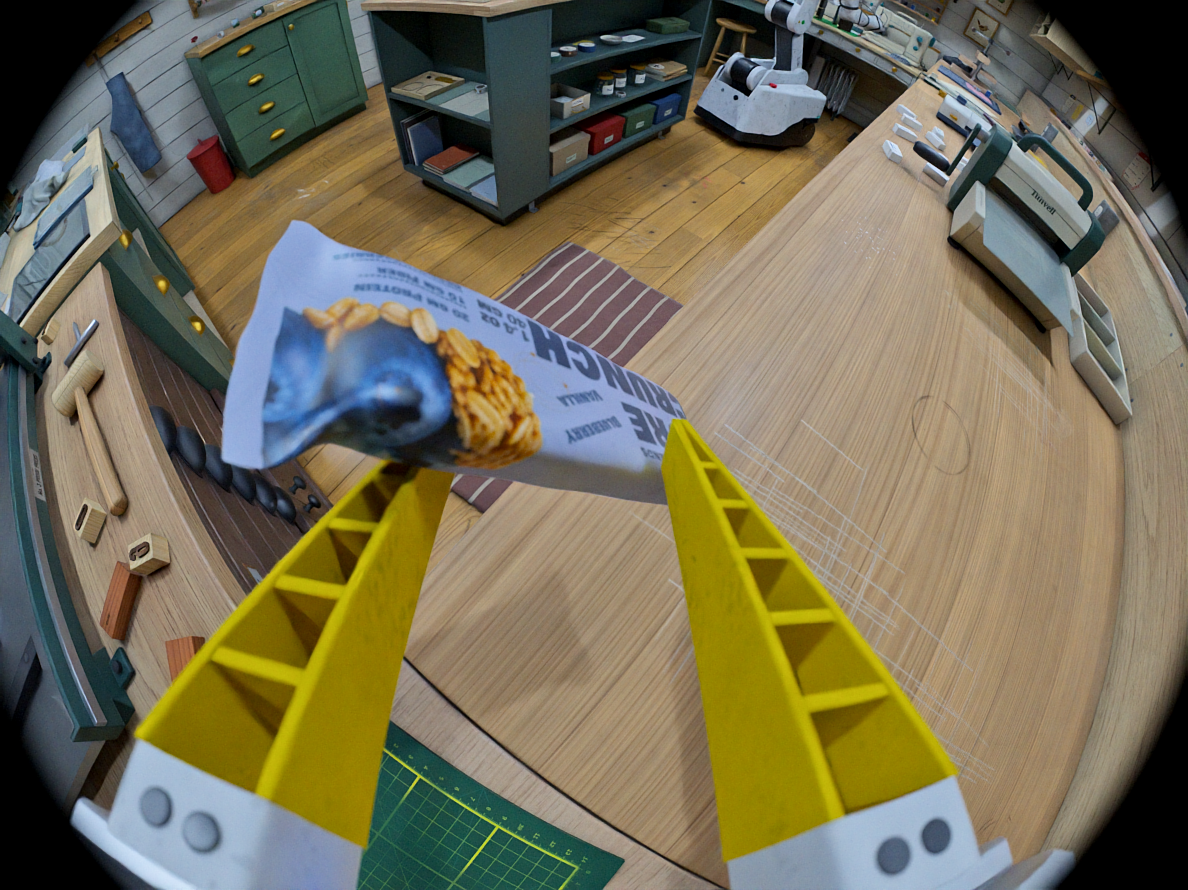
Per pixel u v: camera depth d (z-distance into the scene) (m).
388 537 0.062
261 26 1.090
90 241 0.357
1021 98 1.318
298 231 0.072
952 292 0.371
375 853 0.166
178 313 0.734
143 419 0.305
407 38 1.099
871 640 0.233
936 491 0.276
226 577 0.272
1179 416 0.216
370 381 0.061
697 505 0.084
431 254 1.511
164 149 1.340
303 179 1.726
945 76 1.051
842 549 0.256
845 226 0.388
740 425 0.284
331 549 0.062
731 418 0.286
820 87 2.214
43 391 0.298
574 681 0.220
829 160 2.061
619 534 0.253
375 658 0.055
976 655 0.228
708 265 1.567
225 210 1.652
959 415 0.306
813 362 0.310
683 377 0.295
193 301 1.285
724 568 0.067
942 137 0.573
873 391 0.305
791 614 0.055
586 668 0.223
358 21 1.699
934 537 0.262
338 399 0.058
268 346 0.056
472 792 0.189
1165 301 0.261
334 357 0.062
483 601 0.233
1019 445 0.301
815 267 0.354
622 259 1.545
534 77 1.068
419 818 0.179
